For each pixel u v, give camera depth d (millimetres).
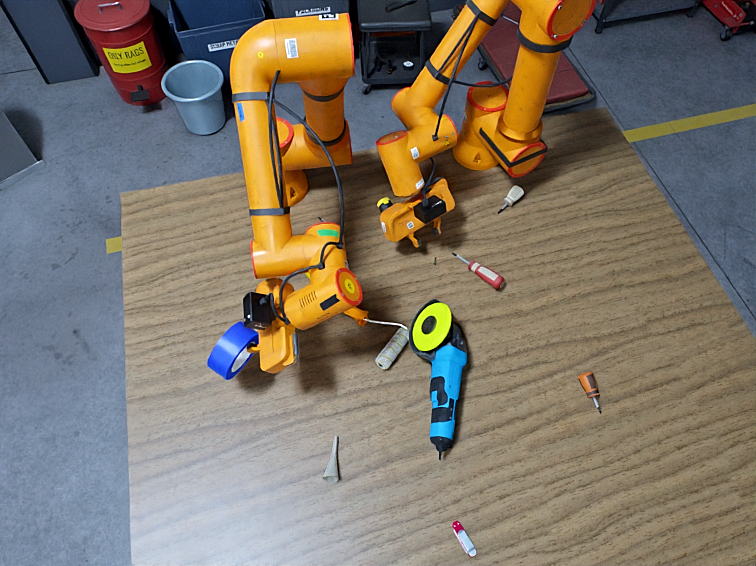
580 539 1202
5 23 3413
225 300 1479
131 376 1368
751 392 1376
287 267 1173
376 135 2999
